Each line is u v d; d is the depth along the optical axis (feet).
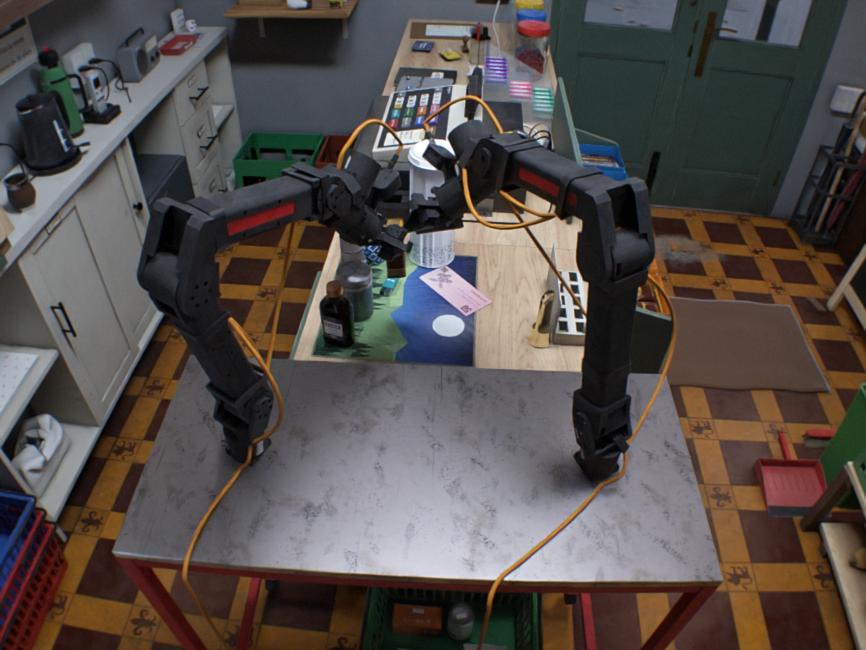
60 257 6.020
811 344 8.676
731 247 10.408
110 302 7.065
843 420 6.633
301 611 5.838
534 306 4.417
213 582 6.015
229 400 2.903
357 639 5.654
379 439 3.353
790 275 9.879
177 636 3.542
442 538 2.932
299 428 3.394
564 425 3.441
